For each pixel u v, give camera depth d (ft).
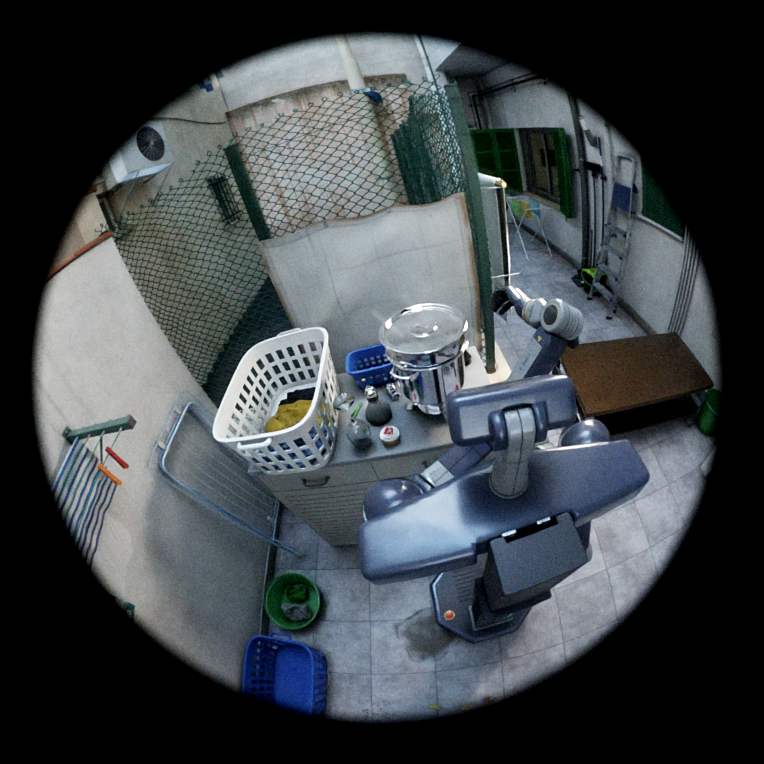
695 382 4.205
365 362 4.508
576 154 7.895
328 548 5.725
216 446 5.039
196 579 3.475
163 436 3.816
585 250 9.940
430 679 3.329
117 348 3.173
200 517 4.105
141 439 3.368
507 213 16.499
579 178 8.516
